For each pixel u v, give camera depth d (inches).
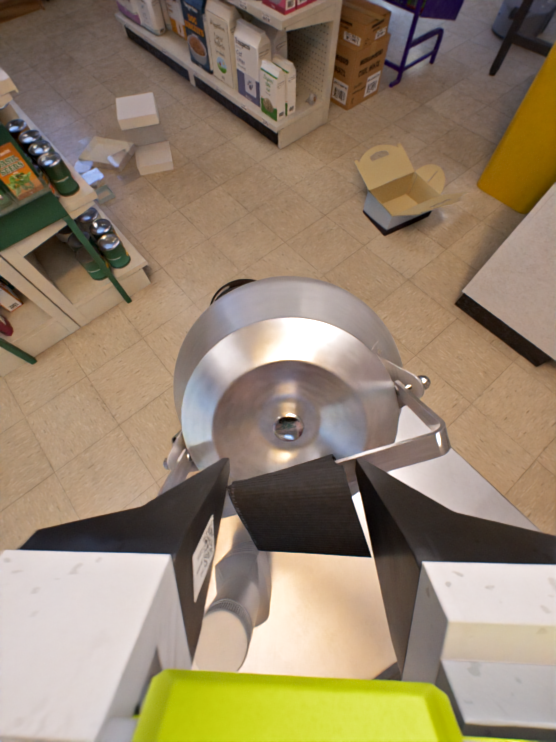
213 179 74.80
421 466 16.22
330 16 62.68
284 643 13.61
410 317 58.58
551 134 55.78
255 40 65.95
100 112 86.67
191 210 71.09
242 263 64.77
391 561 3.19
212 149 79.05
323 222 68.39
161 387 54.81
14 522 47.22
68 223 44.13
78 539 2.89
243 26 66.66
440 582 2.28
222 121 83.33
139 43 98.97
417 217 66.12
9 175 36.47
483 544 2.69
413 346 56.27
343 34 73.68
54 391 55.18
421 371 54.39
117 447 51.05
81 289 56.69
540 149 58.21
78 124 84.88
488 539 2.73
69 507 47.78
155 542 2.83
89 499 48.13
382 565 3.51
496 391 52.59
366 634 13.64
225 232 68.20
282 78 66.80
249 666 13.35
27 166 36.95
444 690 2.12
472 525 2.96
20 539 46.30
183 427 7.38
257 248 66.18
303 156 76.92
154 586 2.33
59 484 49.12
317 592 14.28
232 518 15.57
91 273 55.60
